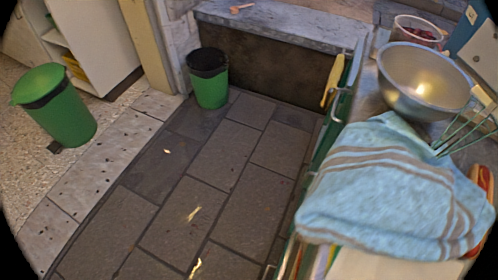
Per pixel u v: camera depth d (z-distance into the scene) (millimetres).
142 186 1192
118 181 1203
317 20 1271
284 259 335
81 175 1212
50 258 925
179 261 975
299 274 374
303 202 300
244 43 1375
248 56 1436
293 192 1197
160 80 1539
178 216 1102
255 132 1434
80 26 1144
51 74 1049
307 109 1561
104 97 1552
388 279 211
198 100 1516
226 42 1427
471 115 363
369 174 257
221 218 1103
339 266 228
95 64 1323
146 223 1073
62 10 1017
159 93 1630
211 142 1379
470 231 210
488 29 184
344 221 251
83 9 1122
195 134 1412
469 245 196
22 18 1114
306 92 1450
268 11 1320
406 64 409
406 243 218
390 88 333
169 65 1441
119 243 1006
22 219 1020
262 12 1310
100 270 924
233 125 1465
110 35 1348
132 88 1658
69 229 1025
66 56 1423
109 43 1363
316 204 258
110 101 1555
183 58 1415
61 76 1061
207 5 1355
